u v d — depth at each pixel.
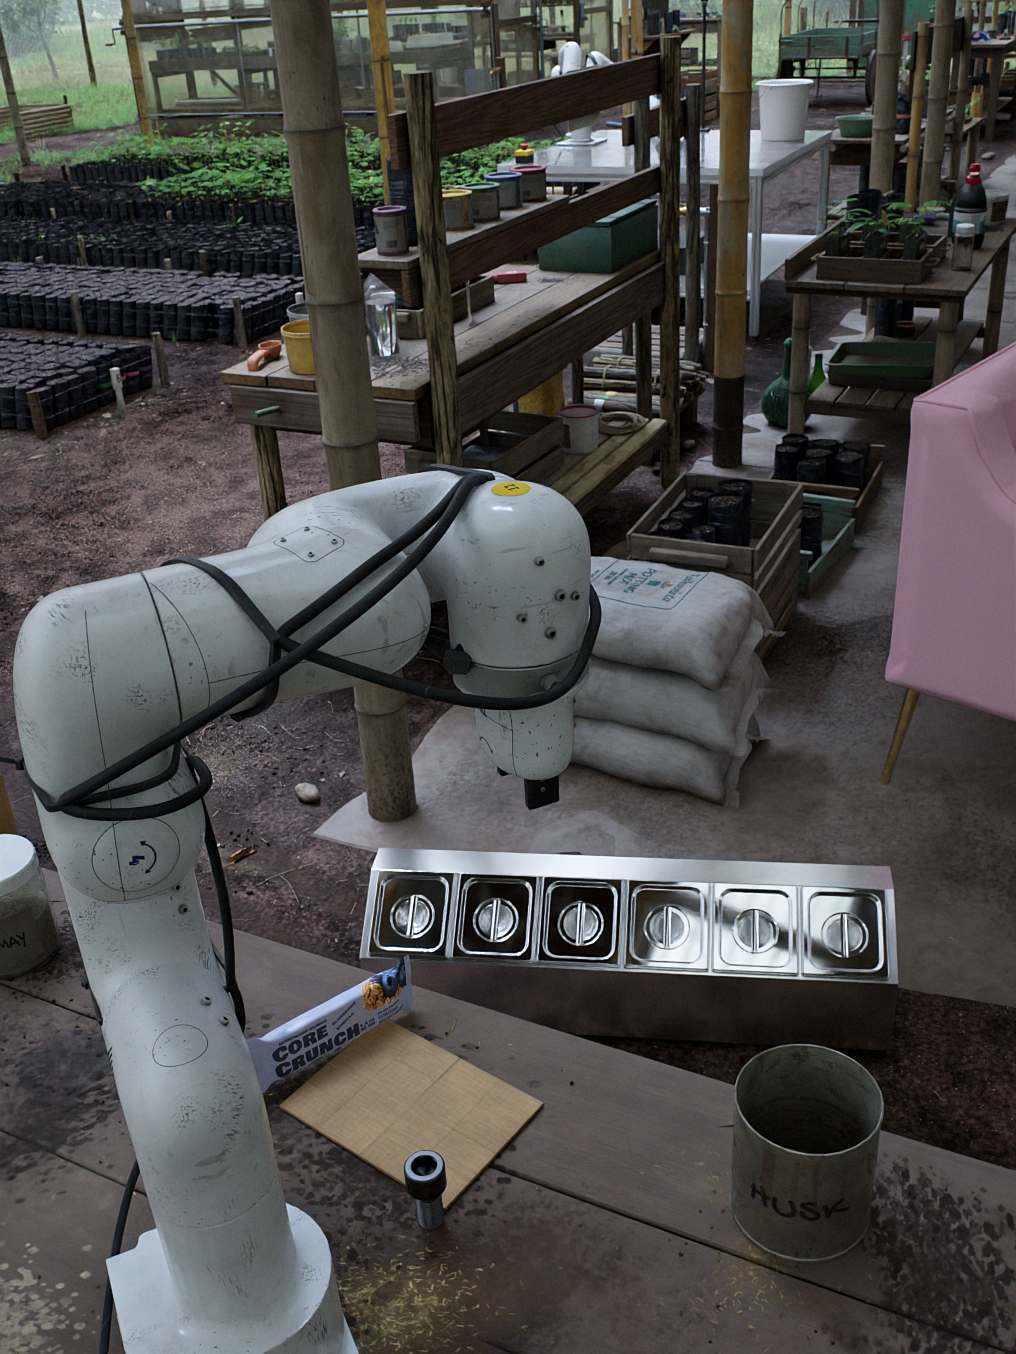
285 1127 1.057
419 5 13.335
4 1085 1.111
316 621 0.627
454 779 2.946
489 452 3.953
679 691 2.747
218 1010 0.788
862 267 4.285
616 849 2.686
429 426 3.015
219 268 7.785
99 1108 1.085
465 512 0.679
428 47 13.752
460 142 2.908
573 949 2.143
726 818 2.759
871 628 3.476
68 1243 0.968
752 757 2.959
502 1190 0.992
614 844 2.702
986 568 2.444
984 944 2.371
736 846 2.672
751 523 3.527
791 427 4.644
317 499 0.697
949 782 2.829
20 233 8.783
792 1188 0.888
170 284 6.969
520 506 0.670
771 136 6.428
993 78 11.247
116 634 0.598
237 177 9.757
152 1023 0.767
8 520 4.532
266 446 3.249
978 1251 0.921
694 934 2.130
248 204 9.287
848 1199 0.896
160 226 8.709
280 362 3.192
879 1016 2.094
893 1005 2.079
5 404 5.408
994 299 5.243
